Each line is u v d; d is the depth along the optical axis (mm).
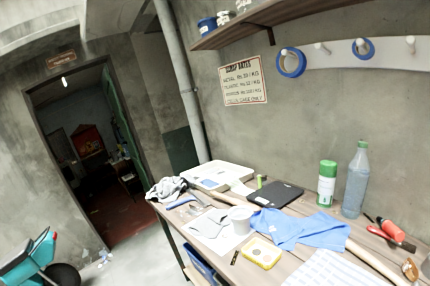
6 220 1343
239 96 759
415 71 168
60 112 3059
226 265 533
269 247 522
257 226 623
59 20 707
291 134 667
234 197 821
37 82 953
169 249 1960
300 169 729
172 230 2219
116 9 678
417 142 269
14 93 882
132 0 630
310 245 501
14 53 598
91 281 1856
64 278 1591
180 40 1341
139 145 1778
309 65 403
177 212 836
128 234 2406
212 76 809
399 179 374
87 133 3637
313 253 480
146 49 1268
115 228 2639
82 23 831
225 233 641
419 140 261
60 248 1814
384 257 391
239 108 816
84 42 961
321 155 602
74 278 1668
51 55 881
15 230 1439
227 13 388
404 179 357
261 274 478
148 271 1779
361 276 375
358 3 151
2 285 1530
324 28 277
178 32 1276
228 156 1130
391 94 262
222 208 772
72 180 3611
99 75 2661
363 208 546
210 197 873
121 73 1307
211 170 1131
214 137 1137
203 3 480
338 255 446
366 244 441
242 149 984
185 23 649
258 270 490
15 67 756
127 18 847
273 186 787
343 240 452
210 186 958
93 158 4018
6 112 924
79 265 2030
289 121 636
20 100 950
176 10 607
